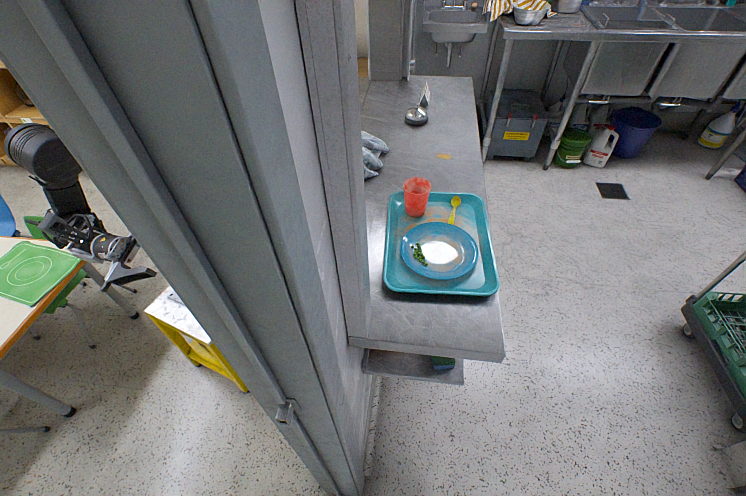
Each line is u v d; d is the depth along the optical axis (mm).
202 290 366
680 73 2079
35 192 2582
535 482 1328
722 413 1475
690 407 1493
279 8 282
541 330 1749
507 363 1640
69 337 1780
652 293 1880
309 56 338
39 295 1337
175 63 194
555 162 2672
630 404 1507
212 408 1533
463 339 730
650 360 1634
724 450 1341
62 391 1597
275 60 282
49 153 727
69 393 1591
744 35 1867
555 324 1769
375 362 1072
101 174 263
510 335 1734
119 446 1441
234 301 374
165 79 201
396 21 1402
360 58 2170
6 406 1558
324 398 565
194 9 176
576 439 1422
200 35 186
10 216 1891
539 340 1713
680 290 1889
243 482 1348
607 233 2181
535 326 1764
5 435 1478
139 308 1887
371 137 1260
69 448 1440
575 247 2110
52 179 759
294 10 313
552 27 2027
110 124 214
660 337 1710
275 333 417
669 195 2406
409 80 1577
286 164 292
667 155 2719
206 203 271
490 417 1484
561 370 1612
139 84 206
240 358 486
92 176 271
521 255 2077
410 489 1322
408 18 1429
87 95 202
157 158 245
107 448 1437
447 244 899
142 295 1944
